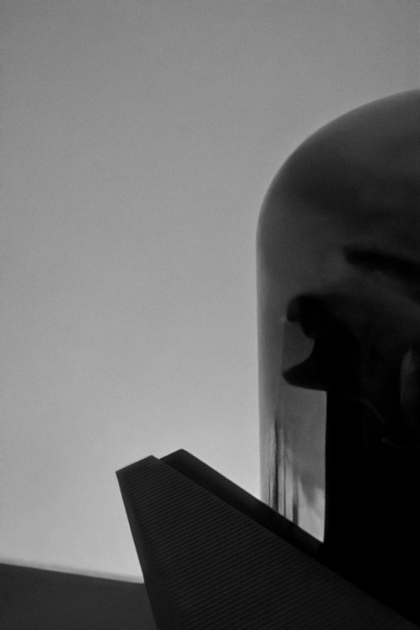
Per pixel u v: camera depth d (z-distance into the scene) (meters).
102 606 1.373
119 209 0.154
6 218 0.151
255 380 0.169
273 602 0.075
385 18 0.152
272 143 0.155
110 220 0.154
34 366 0.160
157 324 0.162
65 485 0.168
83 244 0.155
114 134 0.150
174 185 0.154
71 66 0.145
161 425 0.168
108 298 0.159
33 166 0.149
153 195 0.154
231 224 0.158
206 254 0.159
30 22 0.142
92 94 0.147
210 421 0.170
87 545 0.173
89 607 1.370
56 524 0.170
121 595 1.373
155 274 0.159
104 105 0.148
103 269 0.157
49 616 1.362
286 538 0.081
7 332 0.157
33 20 0.142
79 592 1.358
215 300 0.162
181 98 0.150
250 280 0.162
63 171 0.150
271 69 0.151
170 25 0.146
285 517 0.083
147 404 0.166
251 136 0.154
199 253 0.159
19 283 0.155
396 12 0.152
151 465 0.090
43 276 0.155
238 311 0.164
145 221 0.155
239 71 0.150
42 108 0.147
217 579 0.078
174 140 0.152
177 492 0.087
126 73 0.147
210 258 0.160
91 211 0.153
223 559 0.079
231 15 0.147
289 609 0.074
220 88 0.151
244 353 0.167
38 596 1.348
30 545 0.171
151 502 0.086
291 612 0.073
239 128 0.153
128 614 1.386
